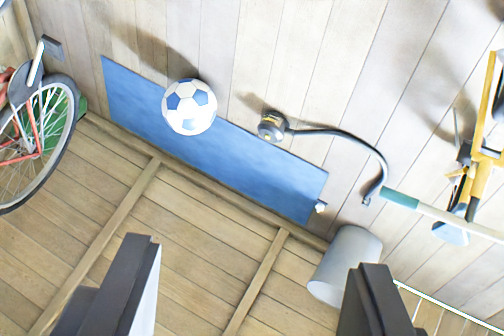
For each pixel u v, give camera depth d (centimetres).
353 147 208.5
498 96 131.2
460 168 150.0
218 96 235.6
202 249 272.0
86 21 254.5
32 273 262.8
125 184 294.3
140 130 295.2
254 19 192.1
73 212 283.9
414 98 174.8
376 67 175.3
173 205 287.0
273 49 196.9
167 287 259.8
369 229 240.9
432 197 202.2
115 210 284.9
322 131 209.0
